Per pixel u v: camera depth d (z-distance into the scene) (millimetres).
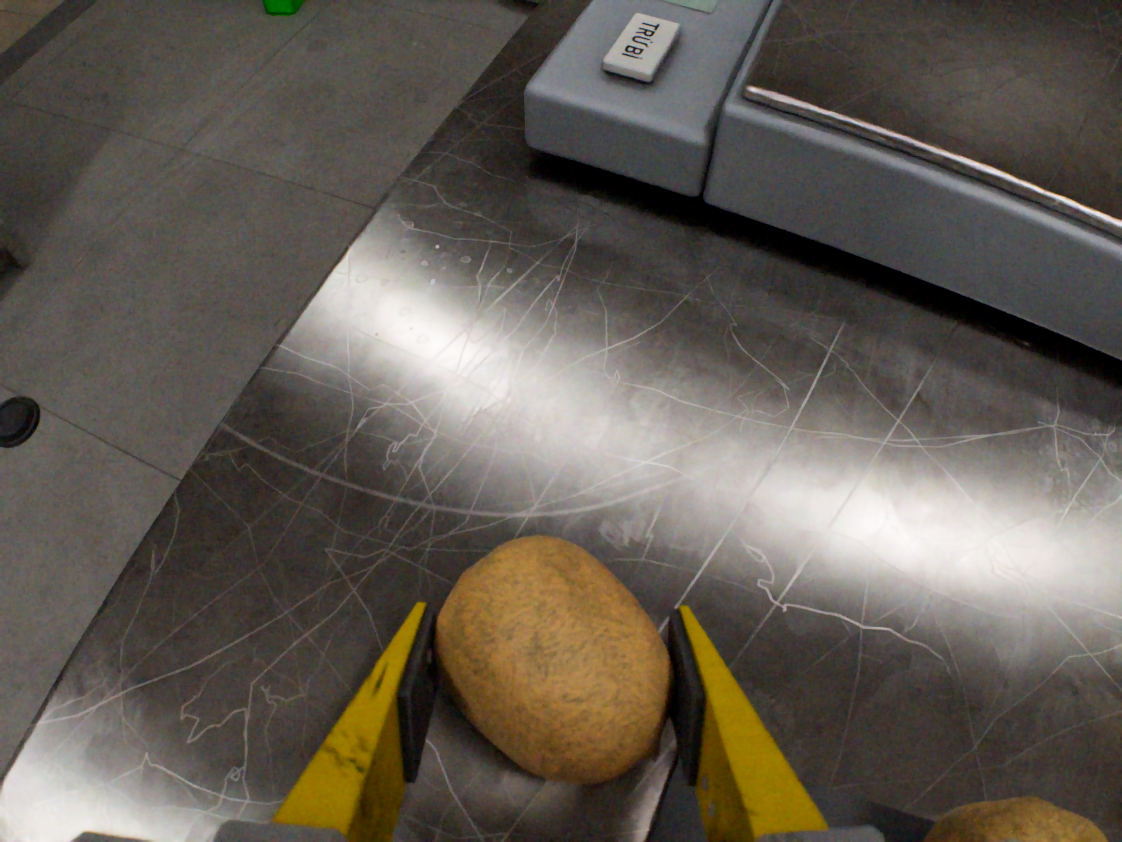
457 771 164
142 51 1714
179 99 1612
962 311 228
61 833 153
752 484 199
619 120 227
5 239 1280
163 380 1247
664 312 226
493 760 166
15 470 1160
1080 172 194
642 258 236
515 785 163
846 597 184
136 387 1240
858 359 219
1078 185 191
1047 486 199
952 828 130
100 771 161
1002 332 225
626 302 228
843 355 219
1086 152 198
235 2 1807
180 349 1278
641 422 208
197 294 1336
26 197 1471
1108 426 209
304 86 1622
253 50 1696
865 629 180
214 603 182
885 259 227
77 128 1576
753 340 222
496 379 214
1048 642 178
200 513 194
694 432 207
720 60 239
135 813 157
